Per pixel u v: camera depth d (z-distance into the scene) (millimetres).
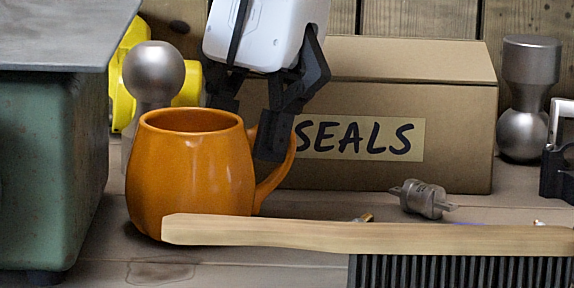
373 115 1198
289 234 907
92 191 1045
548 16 1492
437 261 919
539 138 1302
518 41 1293
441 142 1205
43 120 926
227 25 1102
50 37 971
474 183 1216
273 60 1059
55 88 925
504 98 1516
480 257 926
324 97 1193
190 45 1495
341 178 1213
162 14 1485
